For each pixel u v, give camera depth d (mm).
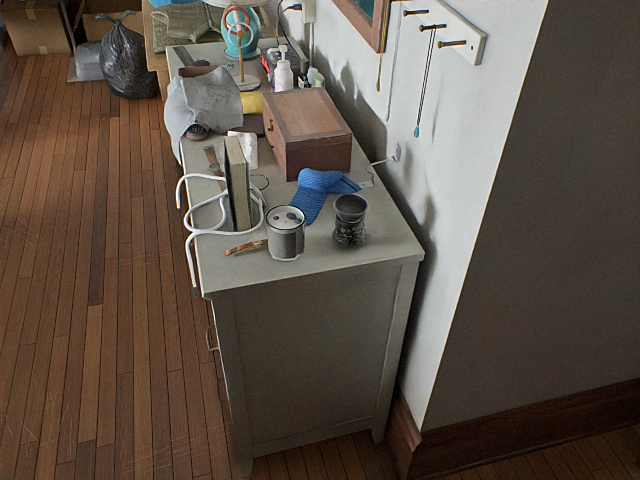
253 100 1571
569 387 1520
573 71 780
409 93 1152
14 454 1666
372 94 1375
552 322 1251
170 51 1886
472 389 1369
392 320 1289
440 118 1031
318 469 1645
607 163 933
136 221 2512
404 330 1330
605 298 1242
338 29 1565
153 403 1802
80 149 2963
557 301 1194
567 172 920
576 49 756
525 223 982
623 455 1706
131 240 2411
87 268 2273
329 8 1617
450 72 965
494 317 1168
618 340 1404
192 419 1761
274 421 1466
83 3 3815
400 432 1558
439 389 1321
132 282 2218
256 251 1122
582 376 1494
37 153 2922
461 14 899
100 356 1941
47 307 2108
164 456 1667
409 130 1184
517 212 955
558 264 1099
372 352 1371
